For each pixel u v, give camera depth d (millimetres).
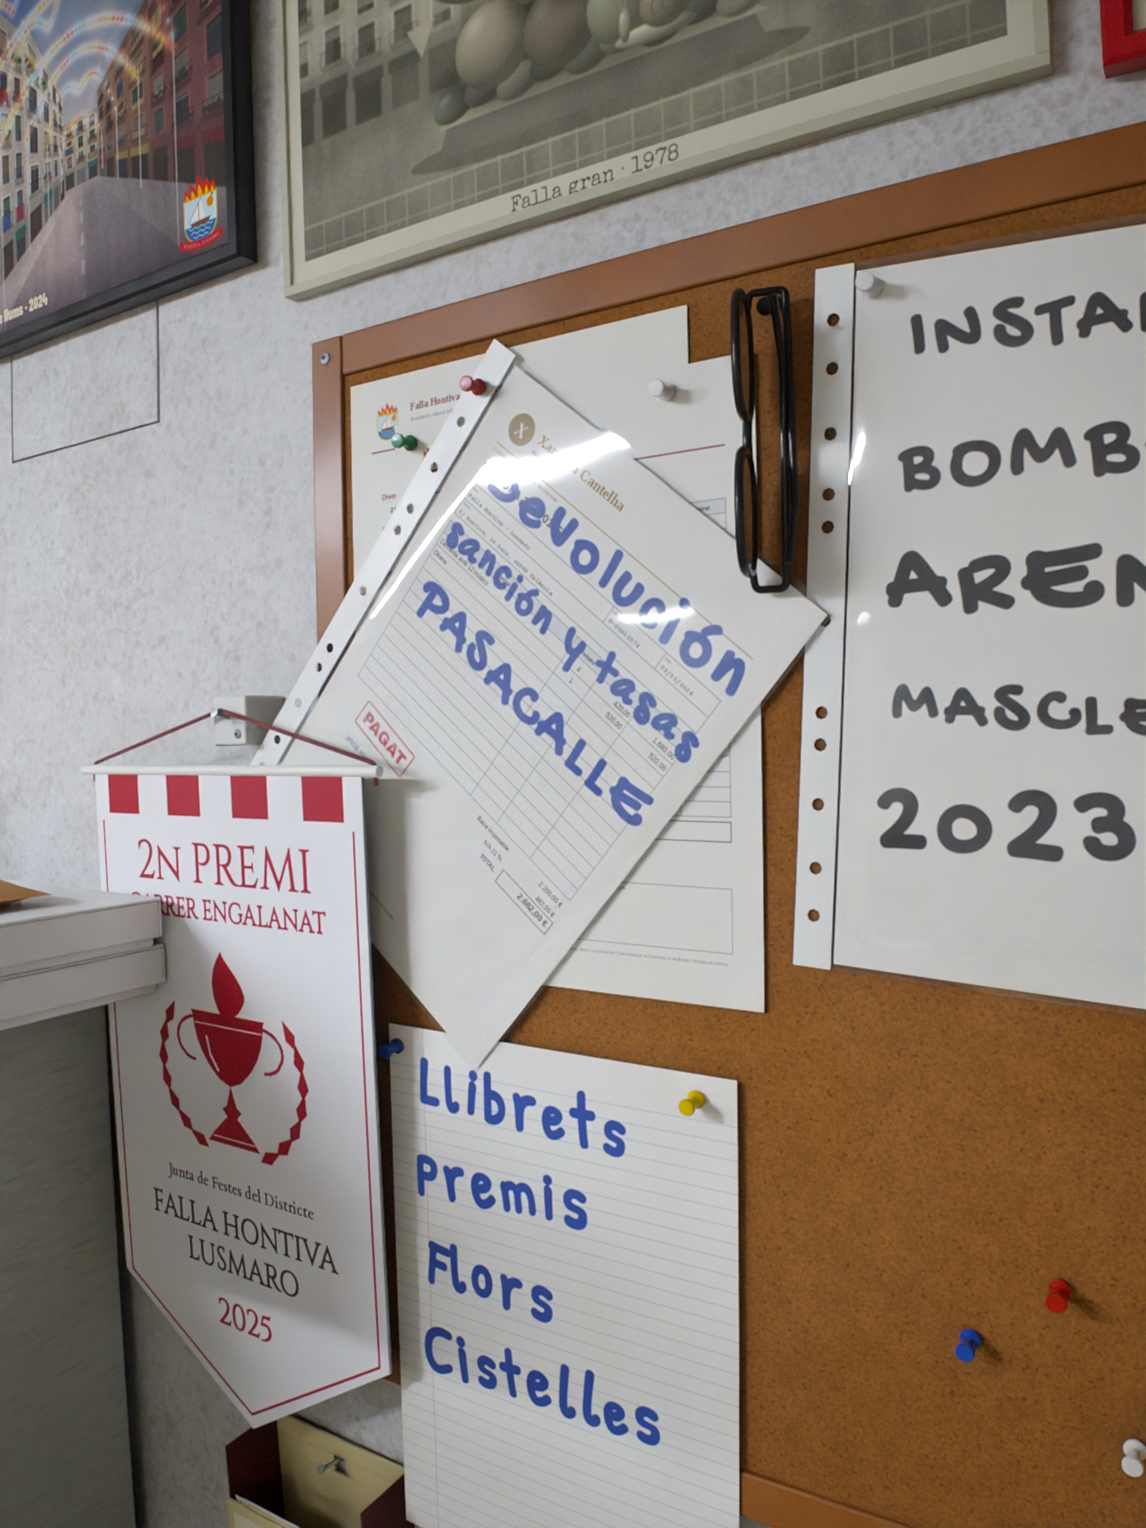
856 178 472
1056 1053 427
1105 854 413
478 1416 585
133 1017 696
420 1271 603
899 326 447
